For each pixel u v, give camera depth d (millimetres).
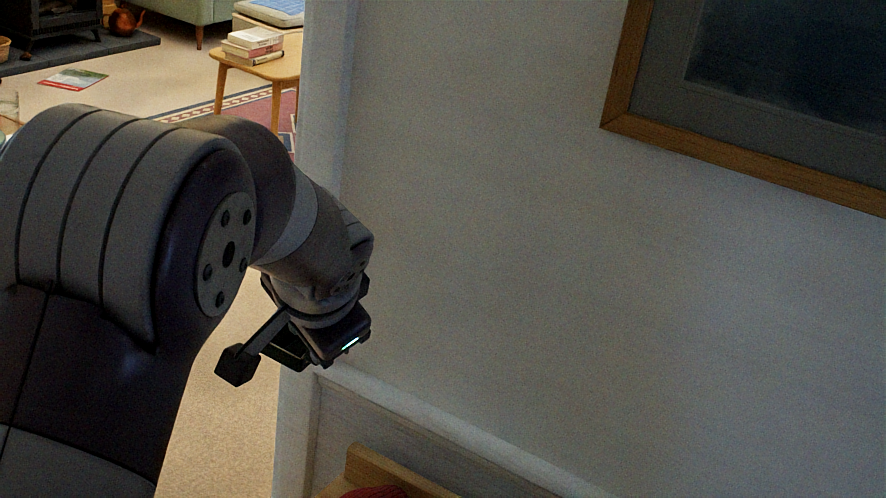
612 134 762
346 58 864
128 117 347
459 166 852
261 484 2103
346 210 623
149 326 324
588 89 759
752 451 796
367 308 976
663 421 833
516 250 852
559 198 809
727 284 755
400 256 927
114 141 328
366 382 997
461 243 882
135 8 5396
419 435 994
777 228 717
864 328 709
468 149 841
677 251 768
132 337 329
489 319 896
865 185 658
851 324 713
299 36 3970
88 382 316
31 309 316
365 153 905
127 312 319
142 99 4185
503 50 787
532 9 760
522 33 772
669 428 832
